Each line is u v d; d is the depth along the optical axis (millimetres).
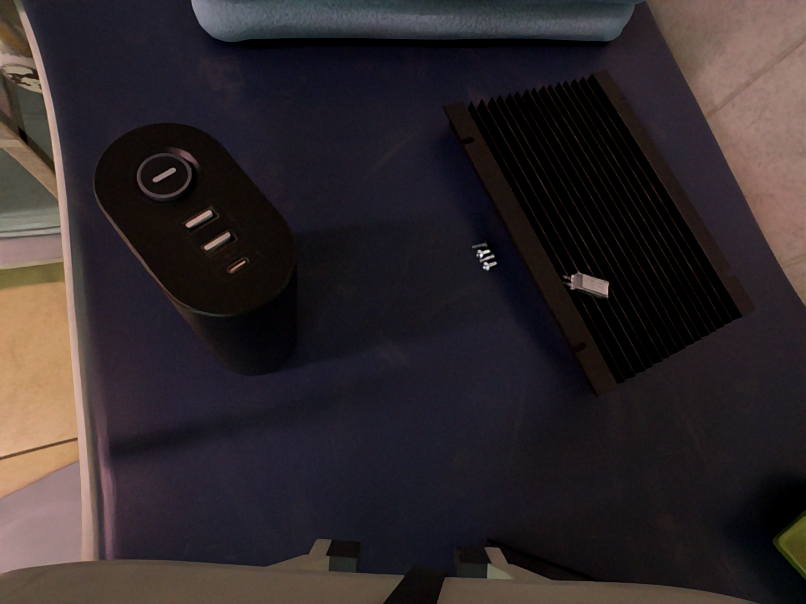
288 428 294
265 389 298
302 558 137
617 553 312
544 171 373
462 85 412
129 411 277
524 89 427
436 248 357
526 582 108
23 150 640
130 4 365
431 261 352
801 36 496
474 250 363
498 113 386
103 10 357
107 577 101
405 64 405
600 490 323
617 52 470
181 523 266
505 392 332
